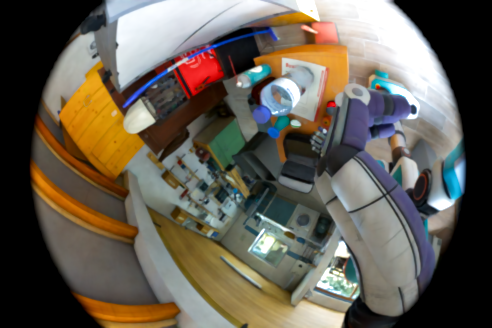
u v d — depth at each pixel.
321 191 0.058
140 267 0.524
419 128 0.521
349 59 0.741
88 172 0.691
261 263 3.396
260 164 1.731
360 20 0.334
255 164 1.693
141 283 0.403
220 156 2.514
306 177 0.812
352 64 0.759
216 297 0.991
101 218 0.485
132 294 0.274
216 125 2.575
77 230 0.248
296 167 0.875
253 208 3.643
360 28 0.406
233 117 2.567
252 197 4.595
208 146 2.213
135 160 1.727
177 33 0.292
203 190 3.034
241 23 0.492
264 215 3.889
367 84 0.791
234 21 0.415
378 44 0.400
